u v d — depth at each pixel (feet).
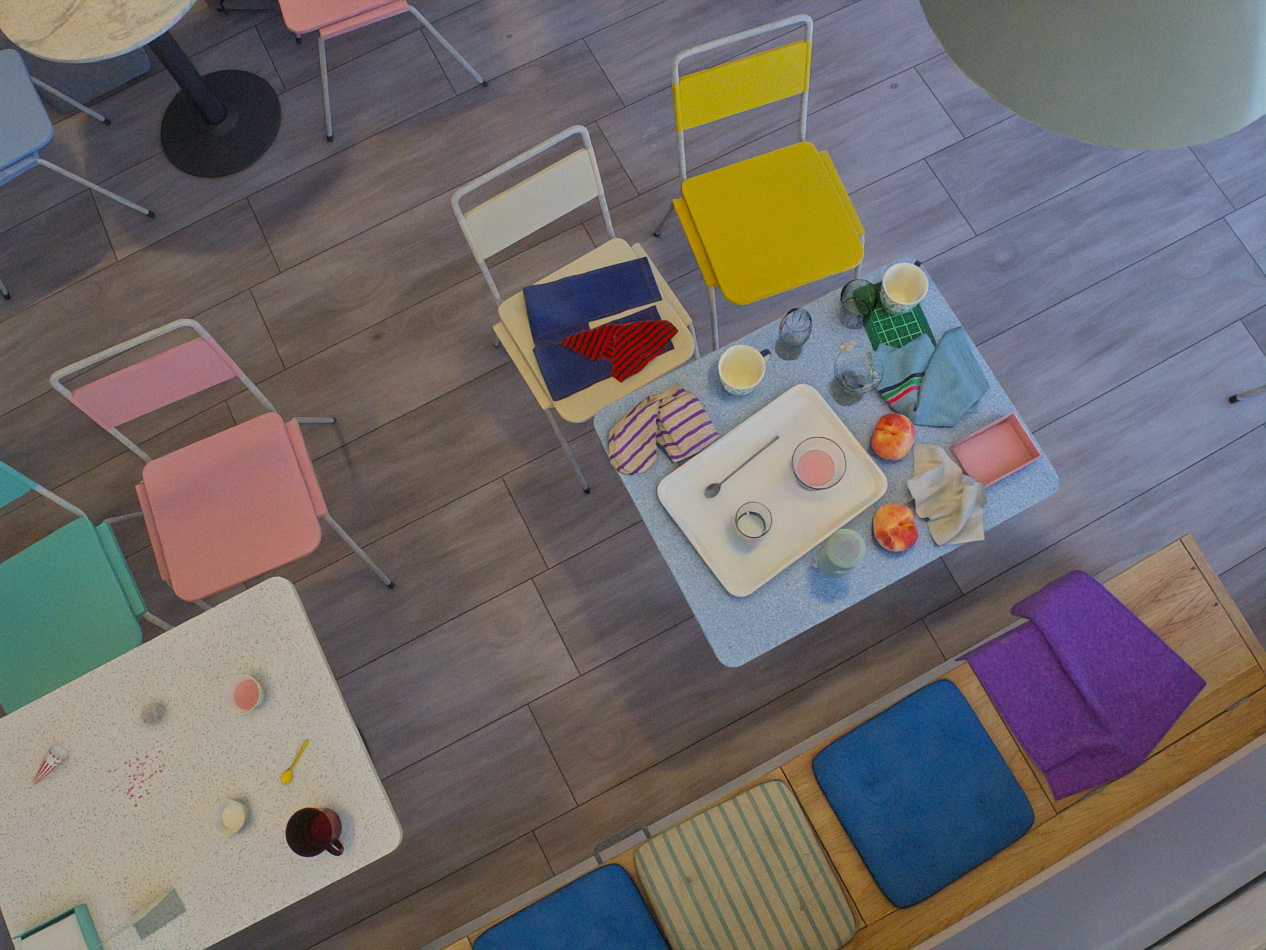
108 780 6.098
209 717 6.182
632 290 7.792
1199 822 5.827
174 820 6.033
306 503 7.446
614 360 7.588
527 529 8.922
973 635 8.612
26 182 9.916
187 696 6.216
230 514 7.439
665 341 7.648
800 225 7.907
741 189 7.995
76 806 6.062
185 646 6.293
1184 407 9.065
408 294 9.496
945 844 6.683
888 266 6.818
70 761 6.130
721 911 6.614
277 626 6.312
